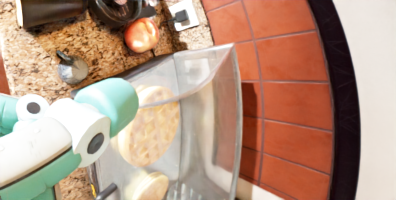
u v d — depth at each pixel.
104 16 0.277
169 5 0.351
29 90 0.281
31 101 0.071
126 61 0.324
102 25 0.333
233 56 0.117
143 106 0.117
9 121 0.062
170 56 0.264
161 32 0.362
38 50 0.300
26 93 0.279
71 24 0.321
